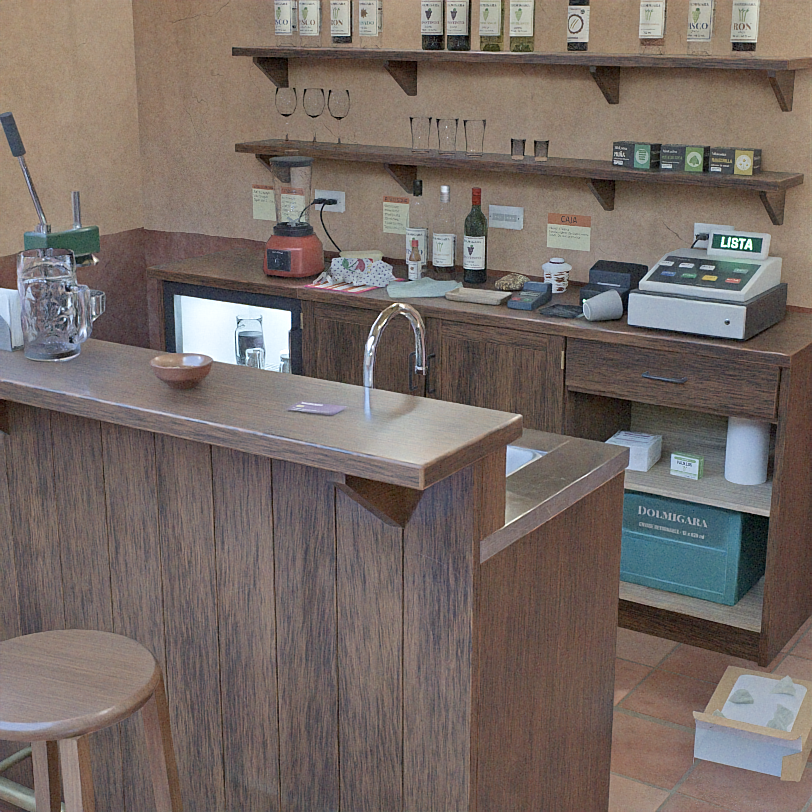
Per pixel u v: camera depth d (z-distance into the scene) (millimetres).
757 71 3893
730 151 3854
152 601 2657
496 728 2384
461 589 2244
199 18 4930
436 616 2285
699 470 3906
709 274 3738
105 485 2652
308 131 4787
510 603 2355
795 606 3949
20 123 4729
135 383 2399
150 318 5412
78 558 2745
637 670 3774
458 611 2258
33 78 4747
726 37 3918
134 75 5151
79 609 2781
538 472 2557
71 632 2263
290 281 4423
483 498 2211
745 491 3818
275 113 4846
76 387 2373
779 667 3792
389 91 4570
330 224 4830
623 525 4010
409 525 2271
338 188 4775
